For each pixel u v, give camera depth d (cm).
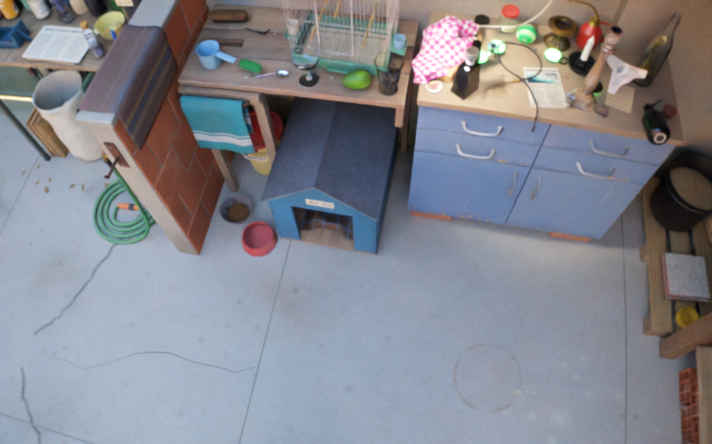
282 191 197.5
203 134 200.9
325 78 181.5
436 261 234.5
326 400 208.5
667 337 211.6
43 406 210.3
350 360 215.8
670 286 208.4
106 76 159.6
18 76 274.6
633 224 238.2
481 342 216.5
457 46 170.2
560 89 167.6
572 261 231.2
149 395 211.7
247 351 219.2
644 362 208.0
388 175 230.0
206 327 224.7
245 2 201.9
